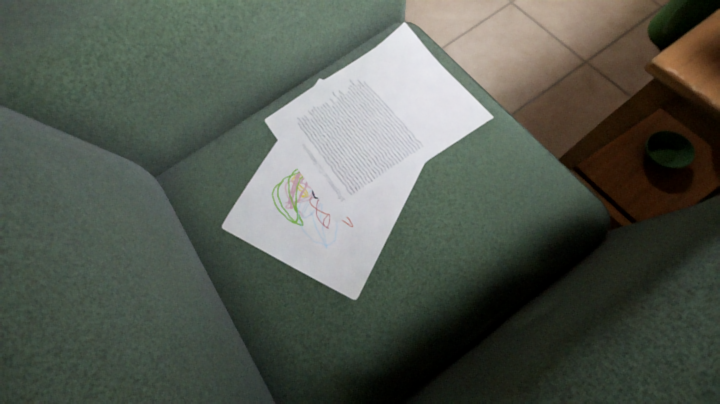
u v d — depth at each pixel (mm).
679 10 793
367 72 474
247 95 465
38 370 169
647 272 237
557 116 896
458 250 381
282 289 383
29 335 176
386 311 369
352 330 365
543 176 405
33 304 188
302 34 438
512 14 1020
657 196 660
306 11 413
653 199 659
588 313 240
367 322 367
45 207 240
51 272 209
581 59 948
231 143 465
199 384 256
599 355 205
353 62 487
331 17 445
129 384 206
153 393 216
